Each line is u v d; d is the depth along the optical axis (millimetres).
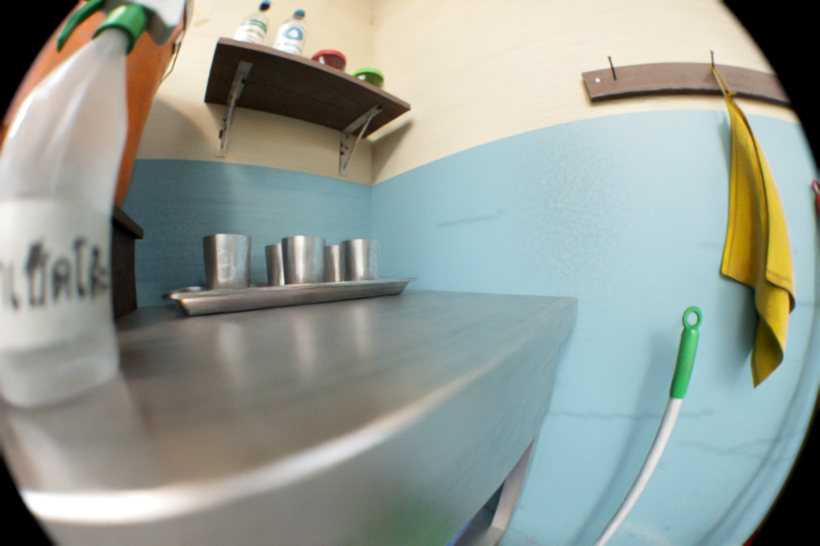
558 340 217
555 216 353
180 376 79
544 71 304
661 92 161
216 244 257
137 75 106
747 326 115
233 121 405
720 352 153
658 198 223
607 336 302
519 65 335
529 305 267
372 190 690
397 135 599
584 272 327
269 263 410
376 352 128
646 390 247
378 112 517
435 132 510
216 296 238
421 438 72
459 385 88
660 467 197
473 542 332
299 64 320
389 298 391
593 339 319
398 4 532
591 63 235
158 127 286
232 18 304
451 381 89
